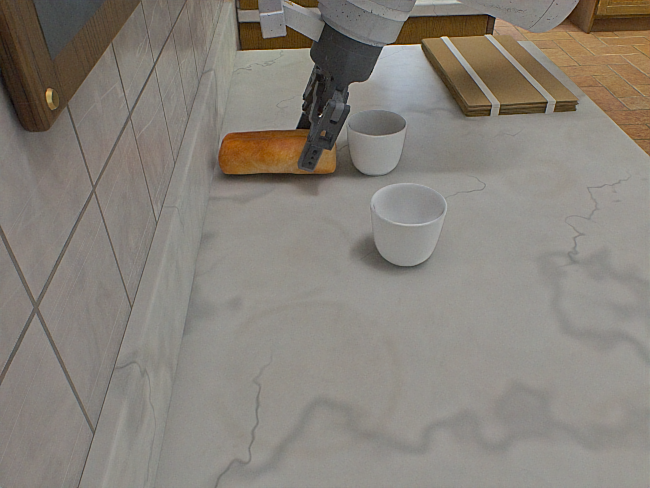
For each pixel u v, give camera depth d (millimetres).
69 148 313
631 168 726
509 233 622
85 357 322
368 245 610
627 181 702
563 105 853
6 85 245
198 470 408
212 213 662
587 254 592
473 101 847
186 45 662
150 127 485
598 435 425
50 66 262
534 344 496
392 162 705
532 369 474
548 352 489
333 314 529
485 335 505
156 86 512
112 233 377
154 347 414
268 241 618
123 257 397
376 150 685
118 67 406
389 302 540
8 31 230
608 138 790
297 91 935
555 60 3463
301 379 470
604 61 3437
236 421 439
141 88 463
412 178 715
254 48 1373
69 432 296
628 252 593
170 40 578
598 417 437
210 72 767
